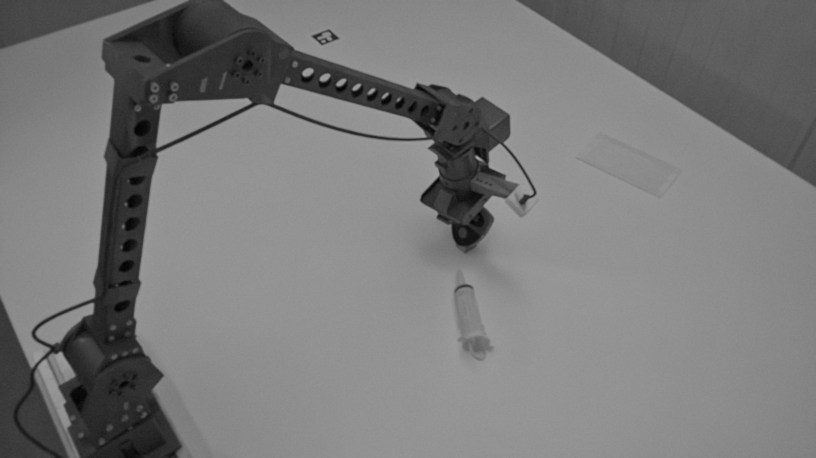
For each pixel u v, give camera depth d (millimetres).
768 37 1601
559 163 1341
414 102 942
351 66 1551
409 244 1199
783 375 1031
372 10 1710
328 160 1342
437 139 936
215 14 648
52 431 1772
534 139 1388
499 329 1083
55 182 1297
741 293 1133
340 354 1051
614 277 1154
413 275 1154
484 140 1023
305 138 1385
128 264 758
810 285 1145
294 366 1036
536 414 987
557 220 1240
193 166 1328
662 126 1417
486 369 1035
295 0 1739
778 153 1712
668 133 1403
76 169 1321
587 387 1016
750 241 1209
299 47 1600
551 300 1121
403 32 1645
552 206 1263
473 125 987
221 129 1402
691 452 950
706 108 1823
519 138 1389
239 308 1107
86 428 807
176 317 1094
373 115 1435
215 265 1166
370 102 835
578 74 1536
